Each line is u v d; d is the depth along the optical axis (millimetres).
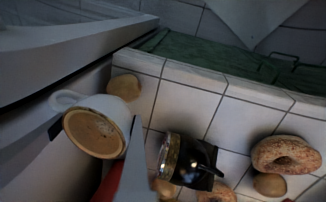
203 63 478
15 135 179
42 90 214
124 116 164
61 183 304
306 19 932
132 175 110
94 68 323
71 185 350
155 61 306
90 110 149
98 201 306
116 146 169
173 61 332
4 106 175
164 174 286
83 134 173
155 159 393
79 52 249
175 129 348
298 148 294
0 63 148
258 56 846
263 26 944
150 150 382
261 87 315
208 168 283
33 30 214
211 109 317
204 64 472
